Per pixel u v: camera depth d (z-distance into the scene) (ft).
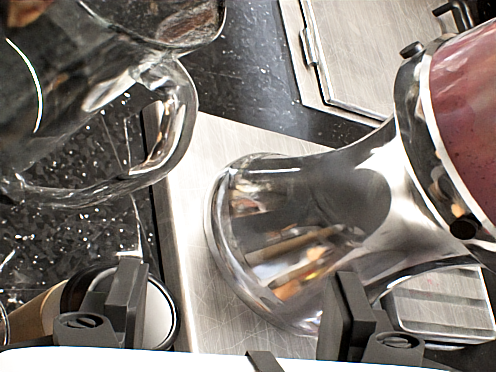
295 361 0.604
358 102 2.955
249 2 2.888
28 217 1.970
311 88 2.885
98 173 2.158
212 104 2.546
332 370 0.589
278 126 2.702
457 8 3.923
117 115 2.283
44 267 1.940
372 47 3.174
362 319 0.722
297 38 2.960
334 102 2.883
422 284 2.698
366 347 0.686
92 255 2.040
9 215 1.939
